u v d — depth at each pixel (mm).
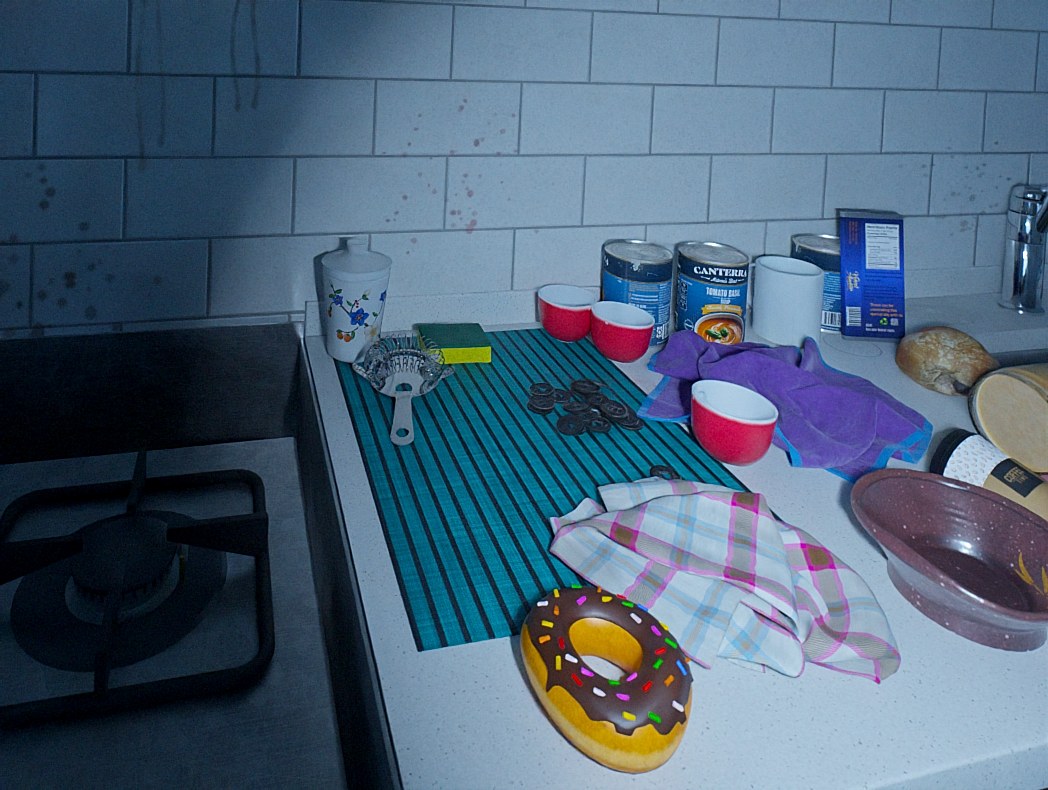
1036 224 1067
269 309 894
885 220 966
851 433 700
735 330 912
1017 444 682
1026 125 1162
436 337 858
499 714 421
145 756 423
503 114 953
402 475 634
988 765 408
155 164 855
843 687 448
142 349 858
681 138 1017
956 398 814
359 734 471
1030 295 1072
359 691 476
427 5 922
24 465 684
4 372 824
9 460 829
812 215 1074
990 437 704
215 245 875
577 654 425
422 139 929
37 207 827
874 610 487
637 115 999
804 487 643
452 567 530
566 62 970
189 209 866
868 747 411
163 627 509
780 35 1046
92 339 844
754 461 654
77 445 846
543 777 387
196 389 874
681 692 401
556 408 754
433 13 924
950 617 493
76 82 830
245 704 457
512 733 410
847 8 1071
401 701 427
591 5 975
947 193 1131
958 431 632
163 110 854
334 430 702
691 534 539
